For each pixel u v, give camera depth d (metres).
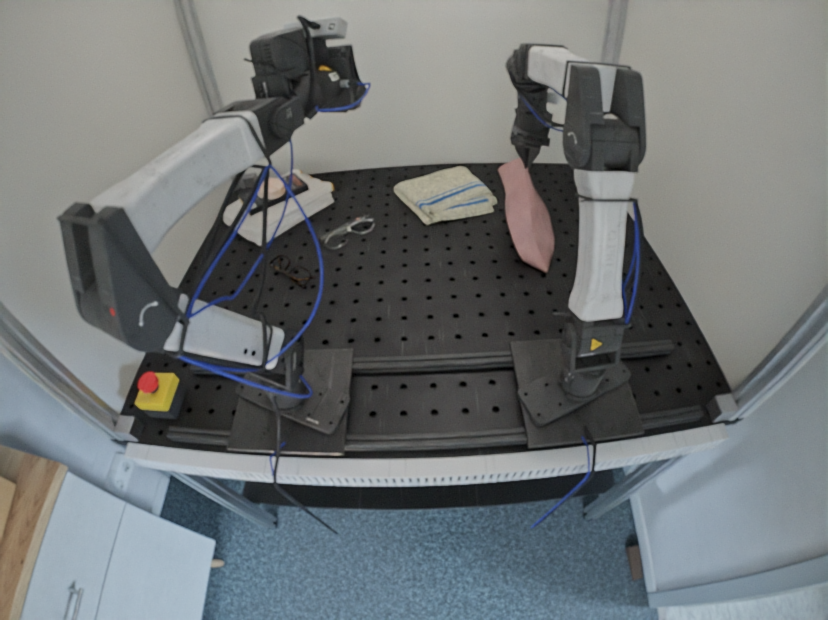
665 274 0.784
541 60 0.485
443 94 0.997
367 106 1.025
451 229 0.930
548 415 0.552
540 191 1.032
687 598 0.745
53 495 0.501
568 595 0.997
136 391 0.668
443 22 0.840
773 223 0.450
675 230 0.740
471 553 1.134
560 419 0.556
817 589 0.767
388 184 1.100
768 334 0.478
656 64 0.686
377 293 0.801
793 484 0.500
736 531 0.639
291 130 0.400
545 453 0.551
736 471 0.679
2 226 0.380
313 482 0.582
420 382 0.652
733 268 0.561
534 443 0.535
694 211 0.662
